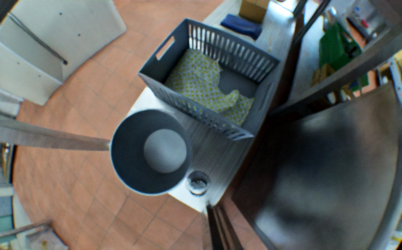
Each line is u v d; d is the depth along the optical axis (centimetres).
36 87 68.6
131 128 43.5
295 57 88.9
